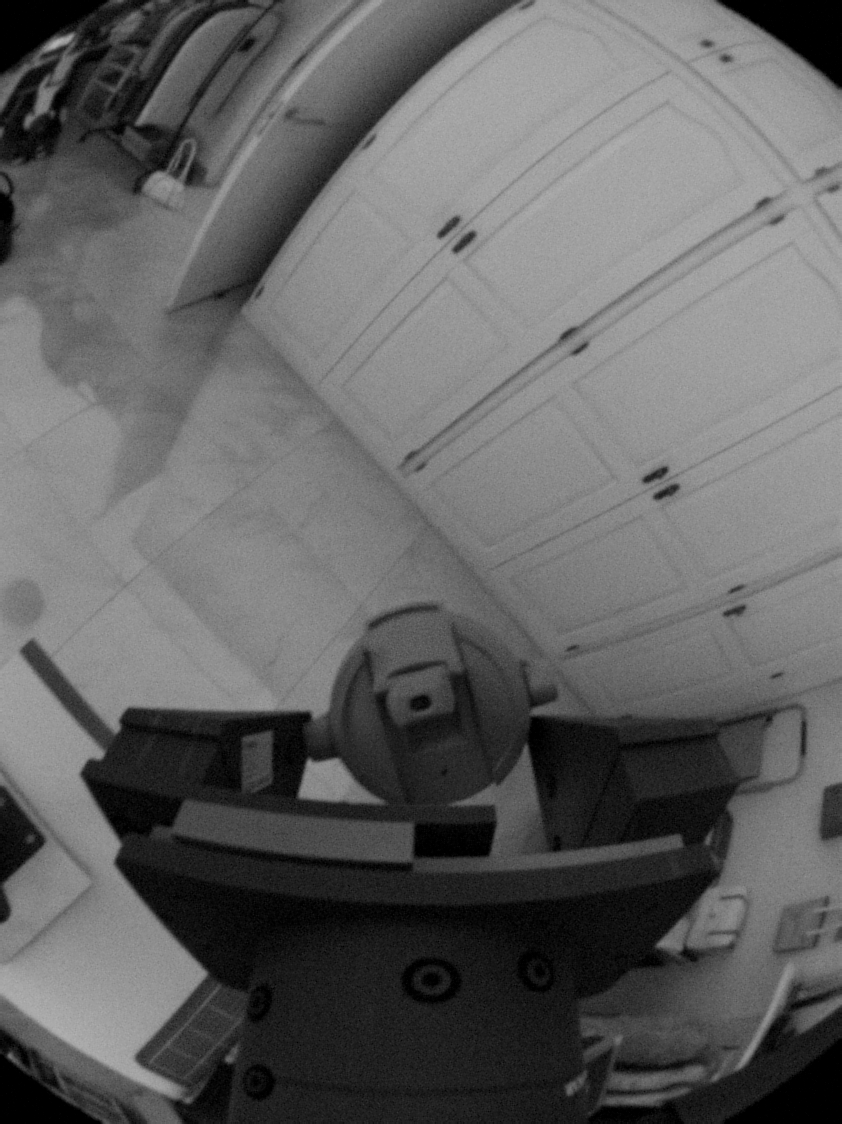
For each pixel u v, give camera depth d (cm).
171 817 8.0
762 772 168.2
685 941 120.7
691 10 36.8
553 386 163.2
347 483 209.6
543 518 199.1
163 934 39.5
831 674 166.0
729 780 8.2
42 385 138.3
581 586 208.8
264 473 186.6
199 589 156.3
